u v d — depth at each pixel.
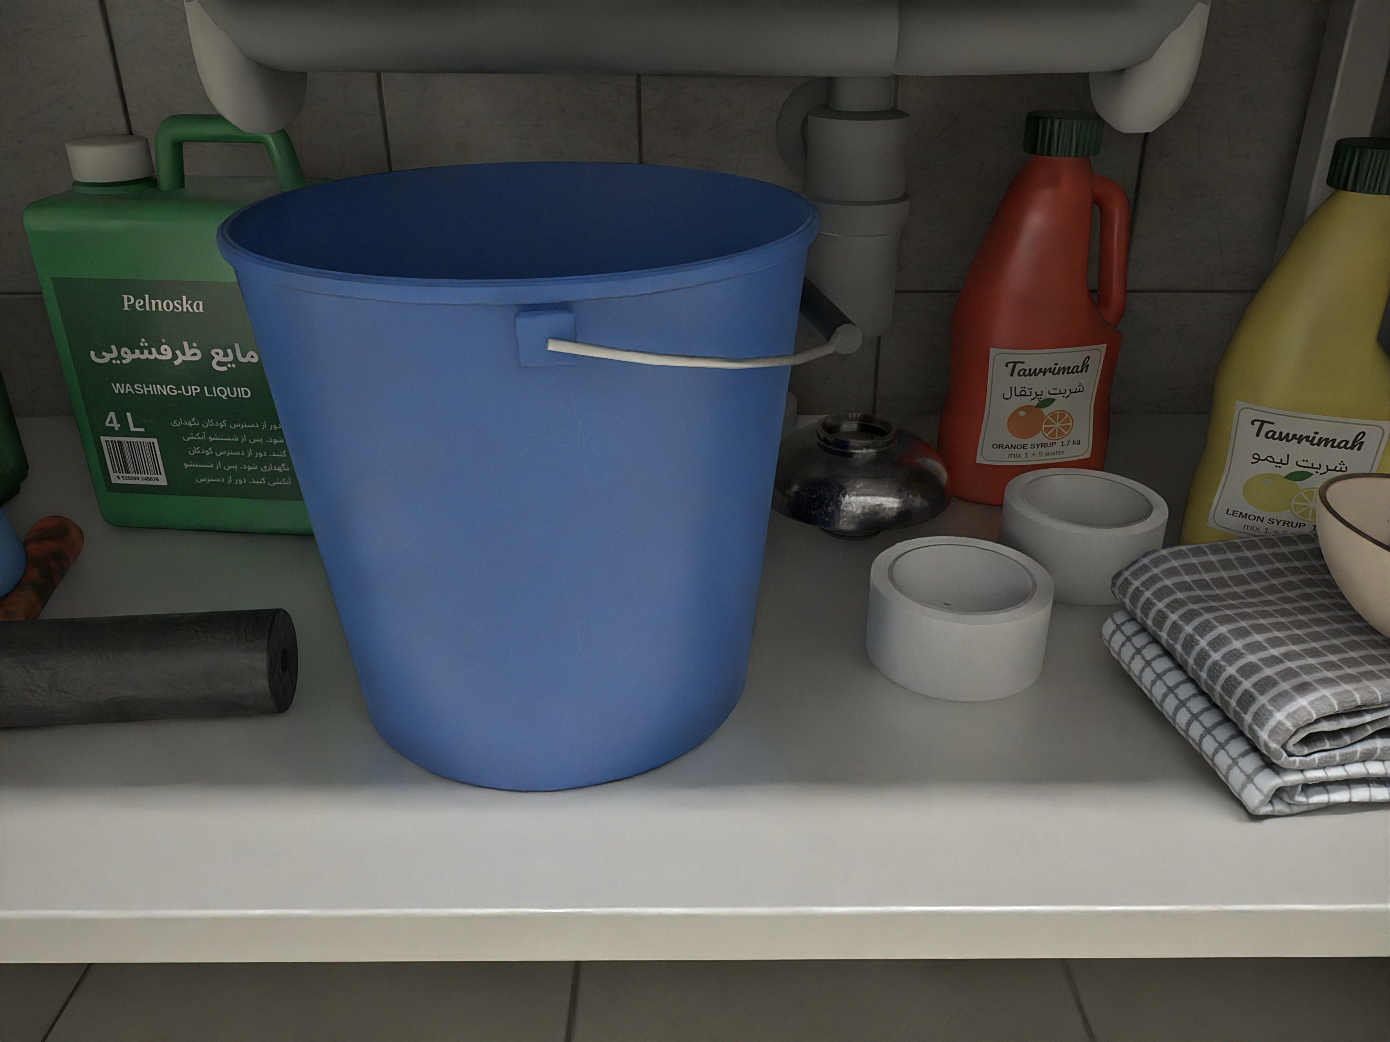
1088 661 0.643
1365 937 0.484
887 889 0.486
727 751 0.571
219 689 0.569
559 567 0.473
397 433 0.444
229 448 0.747
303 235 0.569
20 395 0.998
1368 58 0.831
